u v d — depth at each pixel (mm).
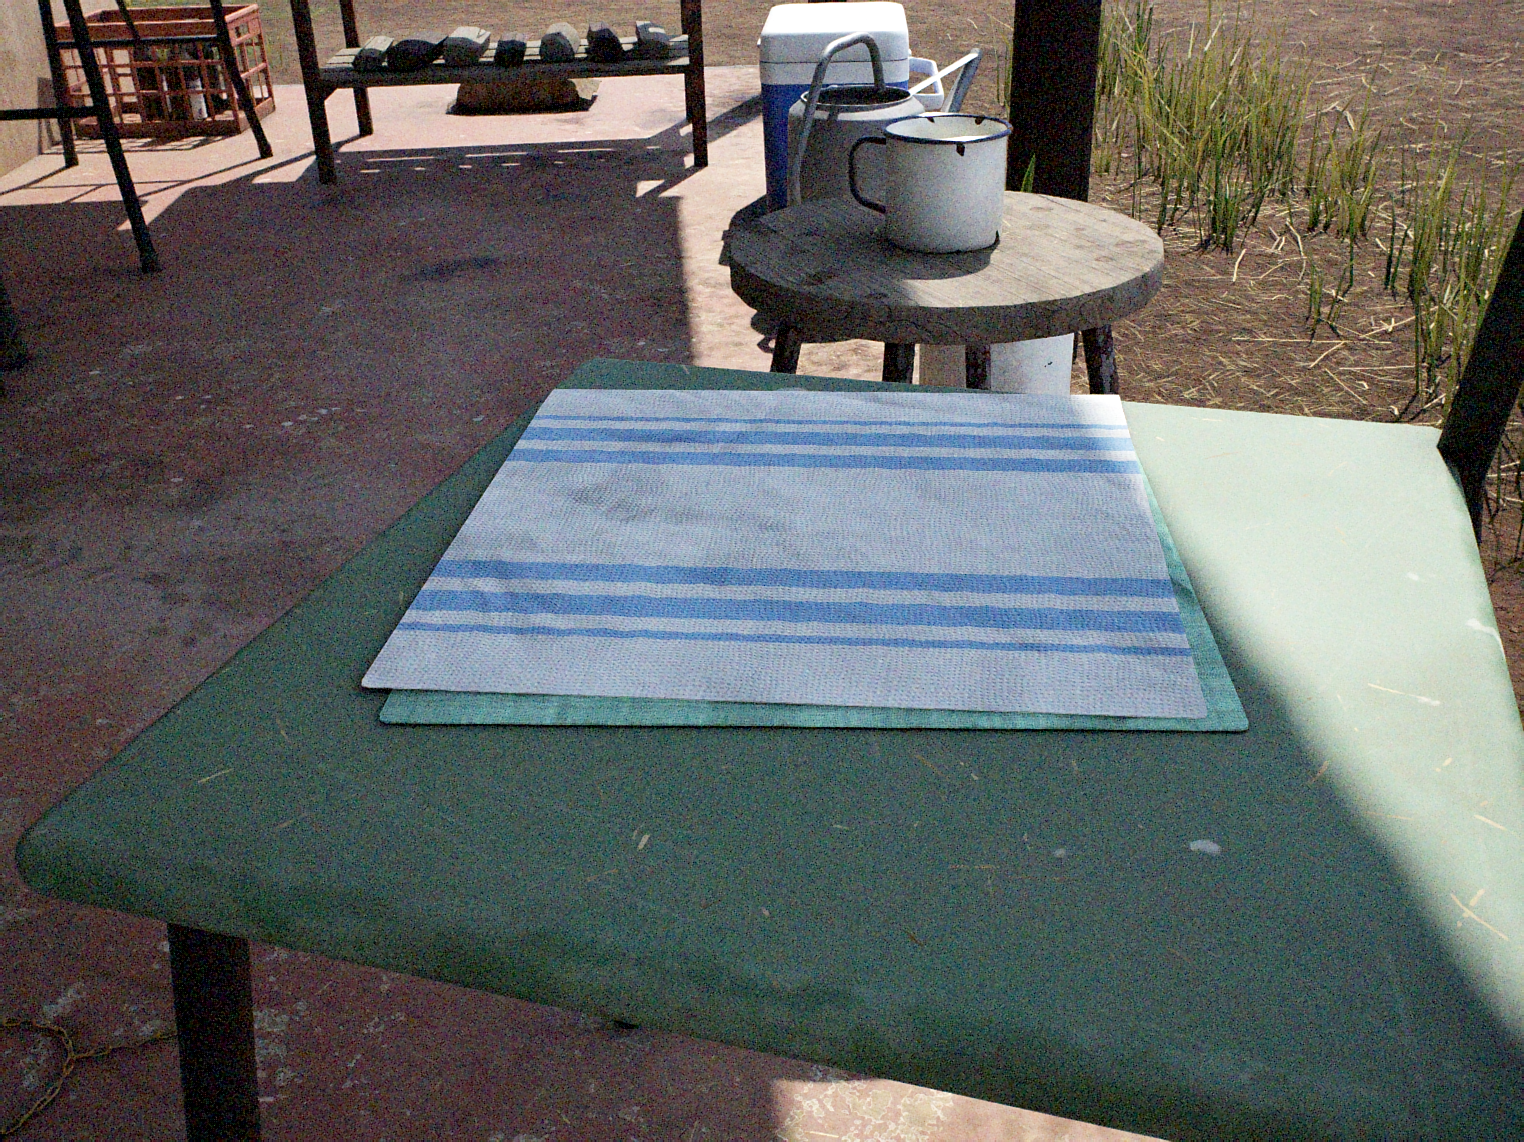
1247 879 367
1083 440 609
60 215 2879
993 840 383
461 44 3061
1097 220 1118
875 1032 331
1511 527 1524
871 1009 333
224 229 2747
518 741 430
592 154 3234
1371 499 557
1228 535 534
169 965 999
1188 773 407
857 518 550
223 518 1627
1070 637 469
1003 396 656
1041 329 960
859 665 458
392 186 3018
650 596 501
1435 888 362
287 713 447
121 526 1616
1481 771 404
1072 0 1762
